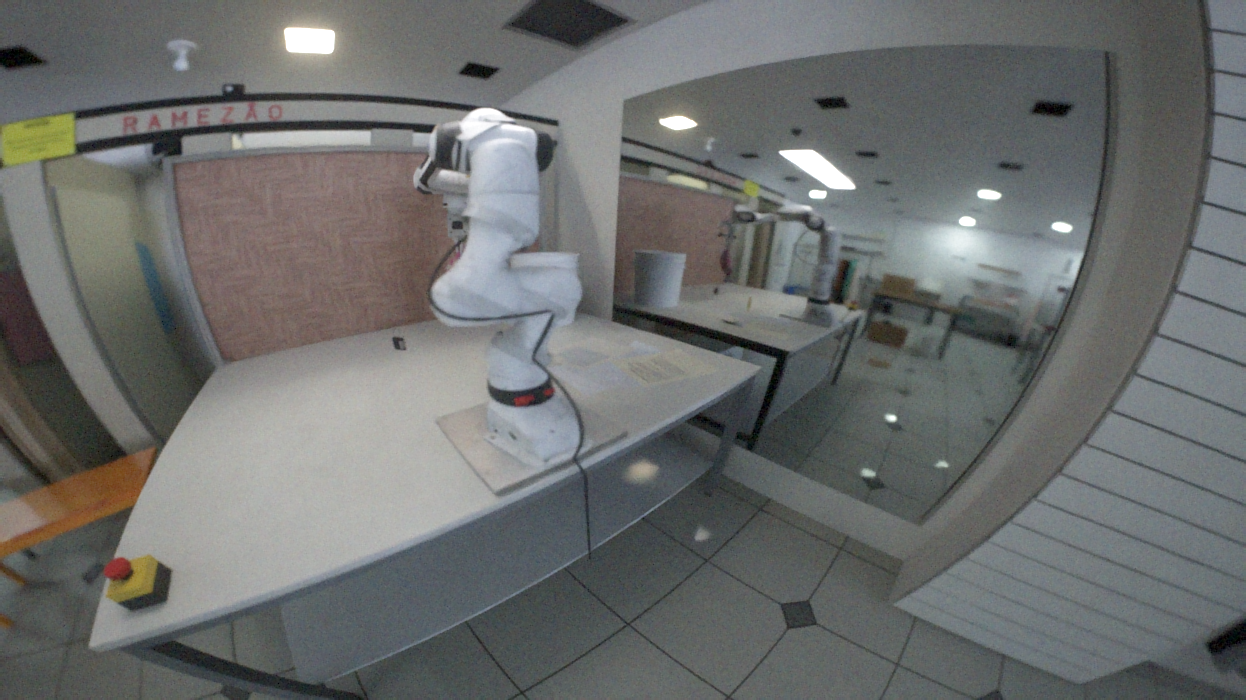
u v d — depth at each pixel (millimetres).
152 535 221
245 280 845
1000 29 273
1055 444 449
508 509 520
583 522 1002
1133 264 289
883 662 551
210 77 607
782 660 632
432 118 1156
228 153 598
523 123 1450
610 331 1395
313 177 870
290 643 401
